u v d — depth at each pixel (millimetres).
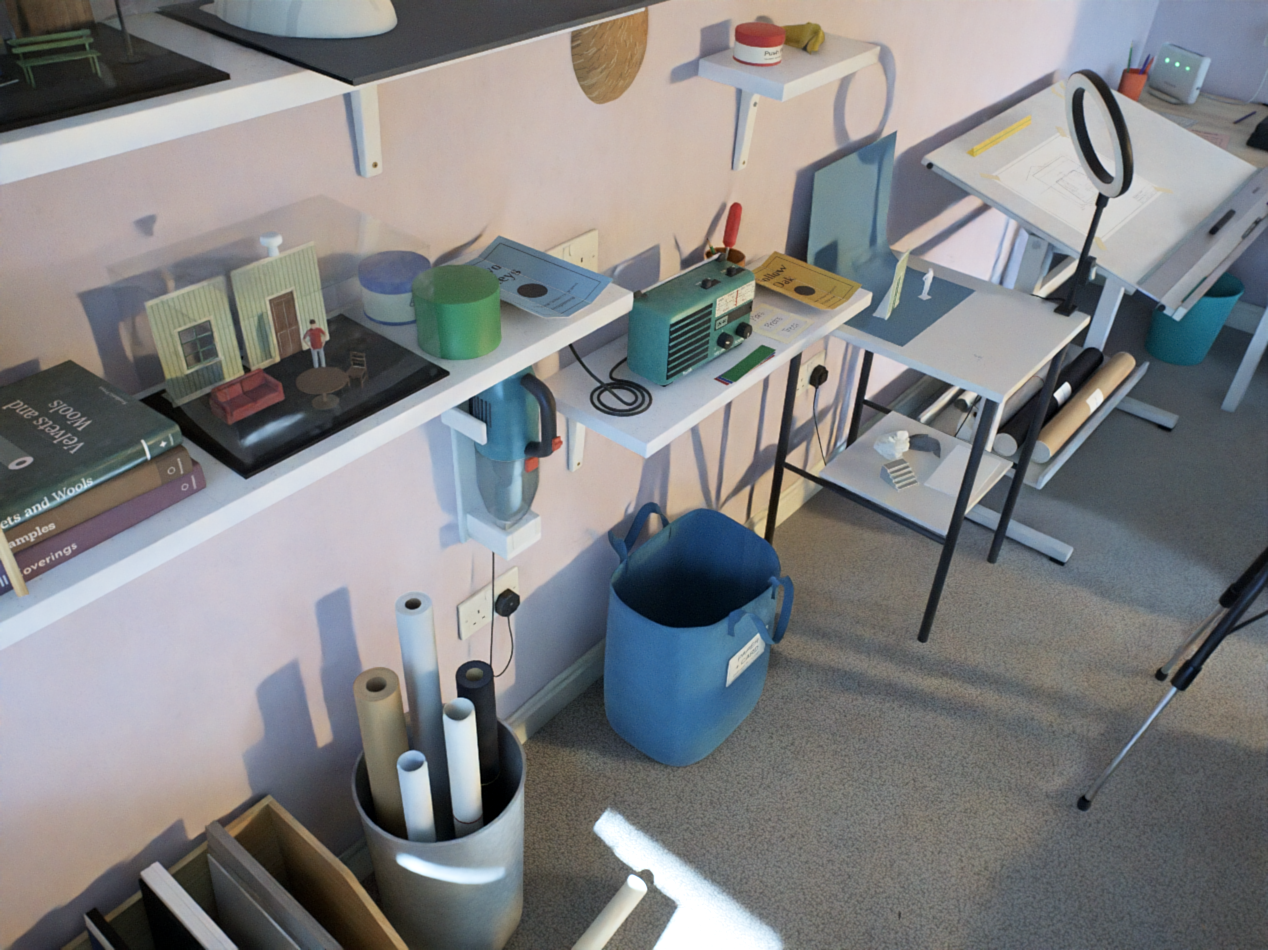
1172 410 3371
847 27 2078
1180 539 2865
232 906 1590
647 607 2279
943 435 2659
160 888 1465
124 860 1512
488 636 1999
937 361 2157
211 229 1199
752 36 1705
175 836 1571
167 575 1356
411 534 1696
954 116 2652
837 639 2524
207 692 1497
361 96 1253
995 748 2284
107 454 981
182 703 1469
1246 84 3474
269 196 1239
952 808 2160
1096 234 2408
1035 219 2391
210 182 1174
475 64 1394
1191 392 3460
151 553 1013
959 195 2901
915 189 2657
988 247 3265
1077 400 2958
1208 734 2337
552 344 1358
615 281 1836
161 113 844
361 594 1664
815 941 1925
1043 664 2484
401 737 1608
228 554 1419
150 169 1117
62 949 1461
